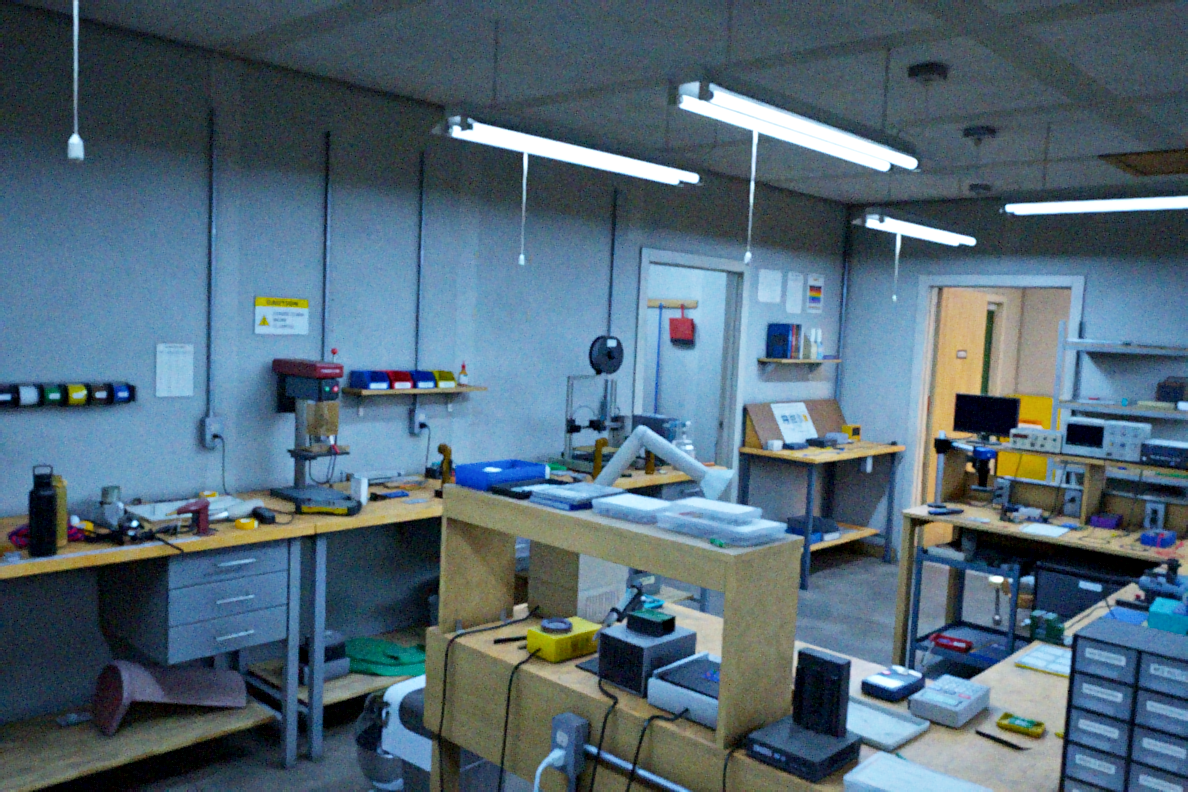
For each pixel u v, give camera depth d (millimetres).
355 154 4182
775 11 2930
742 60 3486
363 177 4221
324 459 4210
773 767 1787
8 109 3215
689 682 2017
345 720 3931
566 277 5184
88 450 3498
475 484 2366
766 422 6544
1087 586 3932
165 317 3654
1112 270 6085
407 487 4189
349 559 4351
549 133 3315
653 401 8670
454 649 2403
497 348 4875
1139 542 3982
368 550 4421
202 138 3693
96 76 3402
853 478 7350
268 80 3864
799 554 1991
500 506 2268
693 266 5977
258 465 3987
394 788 3127
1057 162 5180
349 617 4380
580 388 5343
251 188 3854
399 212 4374
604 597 2581
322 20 3238
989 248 6601
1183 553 3809
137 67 3498
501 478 2369
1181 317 5835
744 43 3276
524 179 4902
